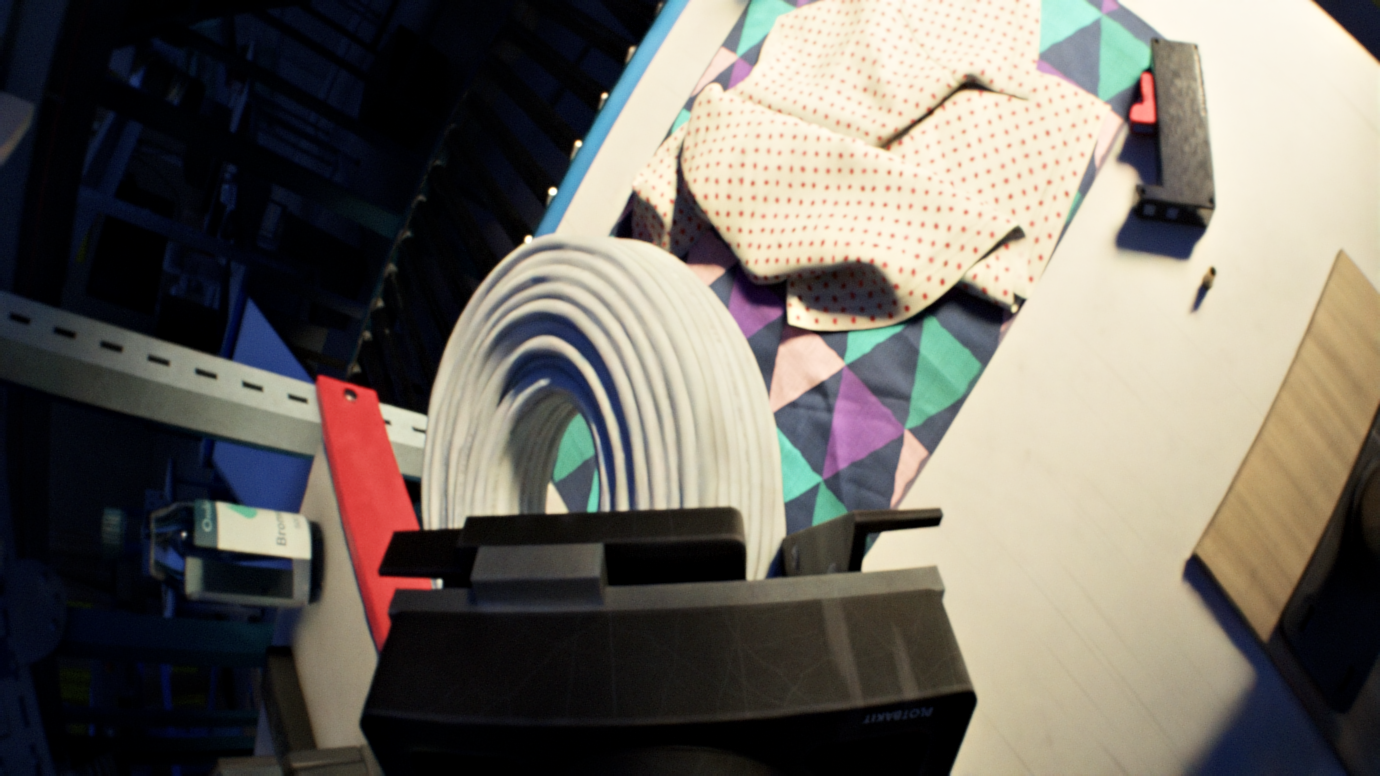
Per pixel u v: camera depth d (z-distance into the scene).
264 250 2.079
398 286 1.512
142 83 0.764
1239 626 0.284
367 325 1.612
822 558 0.140
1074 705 0.332
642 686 0.084
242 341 1.627
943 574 0.384
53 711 0.831
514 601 0.092
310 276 2.341
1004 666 0.357
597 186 0.585
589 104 1.162
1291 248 0.281
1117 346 0.342
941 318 0.401
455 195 1.397
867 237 0.409
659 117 0.555
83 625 0.419
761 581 0.100
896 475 0.406
